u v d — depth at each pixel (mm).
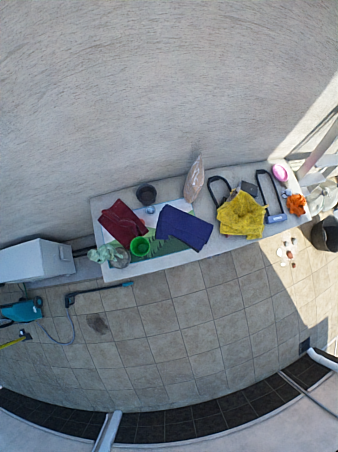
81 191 801
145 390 1291
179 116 499
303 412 480
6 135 320
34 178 565
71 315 1484
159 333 1457
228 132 628
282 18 125
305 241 1629
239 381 1289
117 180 807
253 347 1390
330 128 554
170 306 1517
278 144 774
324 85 322
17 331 1396
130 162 694
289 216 873
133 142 576
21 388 1143
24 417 618
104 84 318
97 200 898
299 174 906
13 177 499
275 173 923
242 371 1323
